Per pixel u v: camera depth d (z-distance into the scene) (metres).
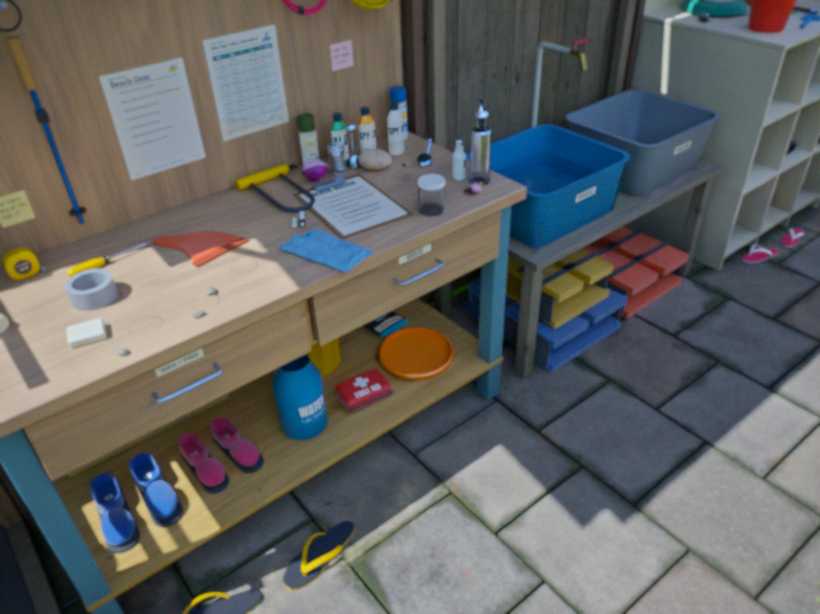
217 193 2.025
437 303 2.872
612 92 2.988
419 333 2.529
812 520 2.056
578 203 2.327
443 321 2.594
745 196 3.181
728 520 2.065
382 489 2.198
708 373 2.577
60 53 1.599
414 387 2.311
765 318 2.829
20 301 1.615
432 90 2.335
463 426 2.404
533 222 2.265
